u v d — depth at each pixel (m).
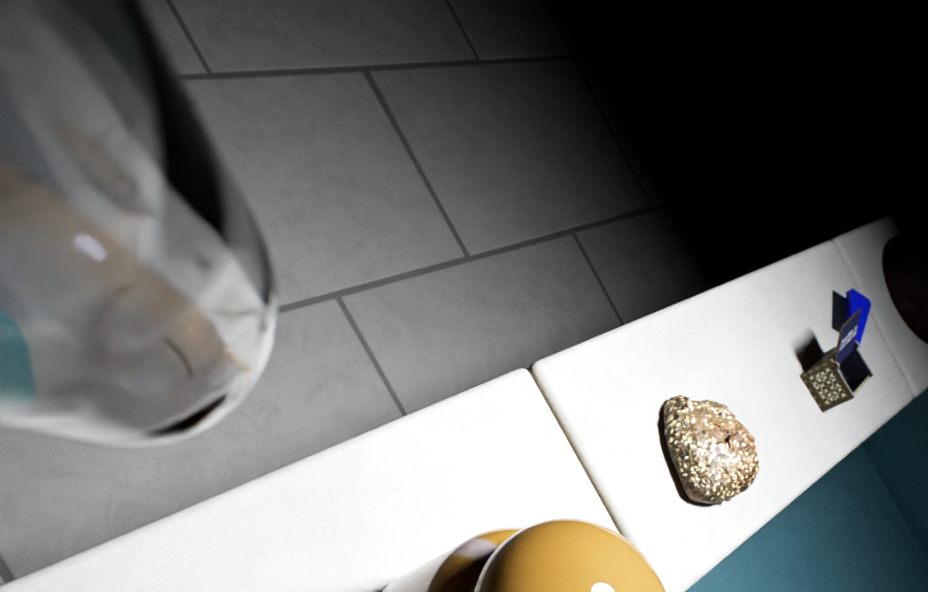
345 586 0.417
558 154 1.393
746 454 0.584
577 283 1.333
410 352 1.097
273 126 1.063
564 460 0.530
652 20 1.685
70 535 0.794
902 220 0.946
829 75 1.605
